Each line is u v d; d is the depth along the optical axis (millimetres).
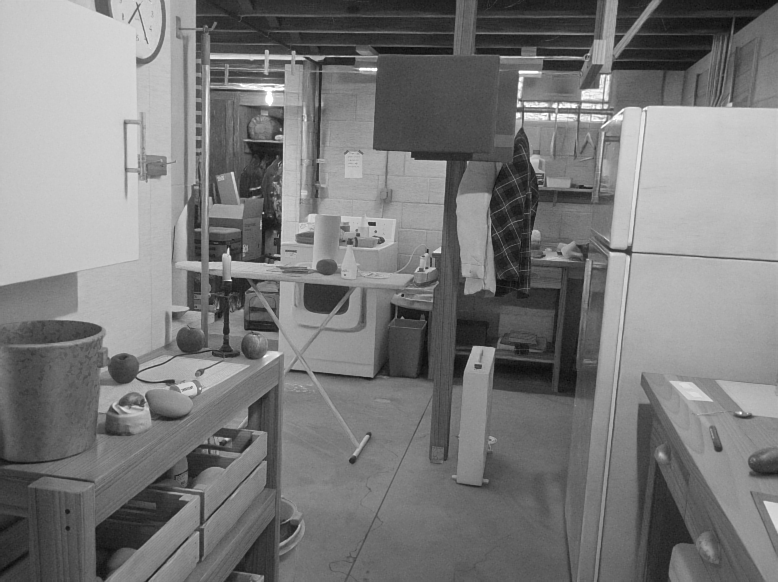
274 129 7674
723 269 2032
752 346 2048
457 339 5091
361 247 4712
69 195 1268
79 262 1311
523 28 3927
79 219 1301
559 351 4730
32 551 1084
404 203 5423
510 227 3041
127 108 1425
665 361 2102
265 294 6121
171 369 1694
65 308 1520
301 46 5001
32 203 1176
